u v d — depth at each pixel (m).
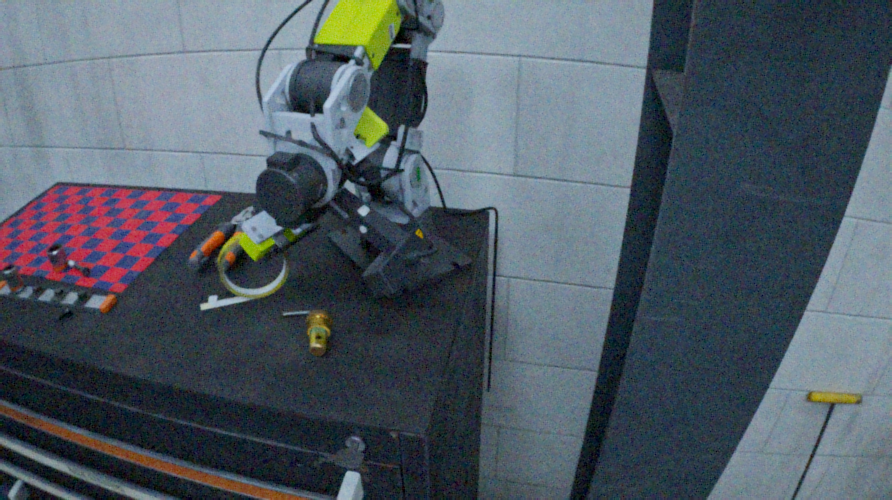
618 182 0.954
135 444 0.679
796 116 0.492
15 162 1.224
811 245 0.568
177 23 0.957
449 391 0.675
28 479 0.769
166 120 1.070
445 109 0.952
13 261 0.793
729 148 0.529
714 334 0.667
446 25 0.879
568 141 0.937
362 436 0.570
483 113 0.942
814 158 0.511
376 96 0.708
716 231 0.585
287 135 0.567
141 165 1.140
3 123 1.168
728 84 0.492
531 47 0.870
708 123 0.519
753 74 0.480
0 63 1.079
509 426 1.300
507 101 0.924
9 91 1.115
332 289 0.750
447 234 0.871
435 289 0.752
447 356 0.645
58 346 0.631
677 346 0.690
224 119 1.043
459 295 0.742
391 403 0.583
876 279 0.929
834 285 0.957
